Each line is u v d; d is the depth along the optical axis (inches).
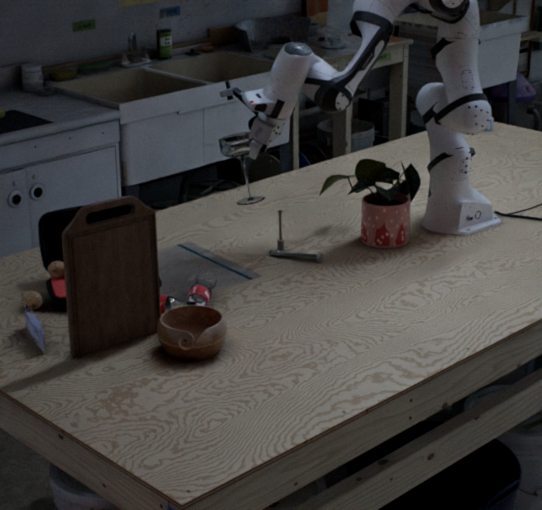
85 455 84.59
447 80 118.68
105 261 95.88
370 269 114.71
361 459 123.91
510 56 253.53
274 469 82.47
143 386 91.98
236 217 129.70
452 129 120.52
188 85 198.79
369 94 254.67
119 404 89.24
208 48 218.63
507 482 121.17
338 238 123.05
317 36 233.58
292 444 83.37
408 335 100.32
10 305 107.31
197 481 78.92
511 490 119.88
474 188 138.60
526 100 270.76
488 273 113.41
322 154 228.45
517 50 254.77
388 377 92.99
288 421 86.50
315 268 115.12
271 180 142.43
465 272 113.71
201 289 105.49
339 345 98.61
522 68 301.82
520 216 128.28
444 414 139.55
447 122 119.89
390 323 102.69
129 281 97.98
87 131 178.44
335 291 109.60
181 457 81.86
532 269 114.26
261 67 213.43
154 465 80.90
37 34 197.05
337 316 104.22
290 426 85.80
